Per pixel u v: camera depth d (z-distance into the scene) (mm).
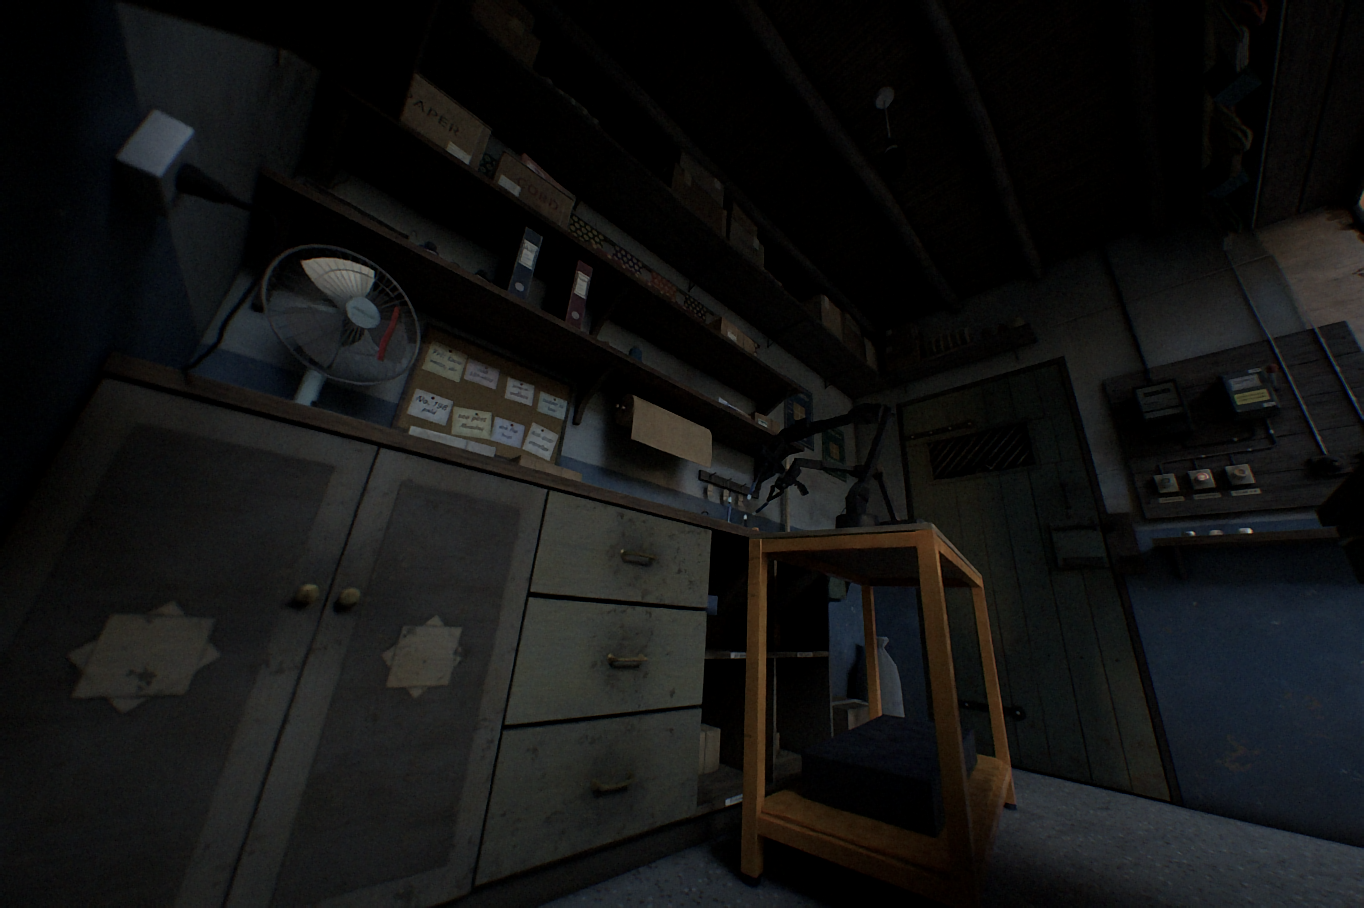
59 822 487
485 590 861
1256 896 1030
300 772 634
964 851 780
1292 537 1511
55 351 483
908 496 2672
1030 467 2255
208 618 599
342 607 708
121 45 400
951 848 792
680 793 1070
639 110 1780
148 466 593
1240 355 1808
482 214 1287
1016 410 2384
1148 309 2092
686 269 2069
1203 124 1665
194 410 638
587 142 1528
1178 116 1721
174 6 306
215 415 652
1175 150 1843
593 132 1494
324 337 879
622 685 1025
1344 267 1682
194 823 555
